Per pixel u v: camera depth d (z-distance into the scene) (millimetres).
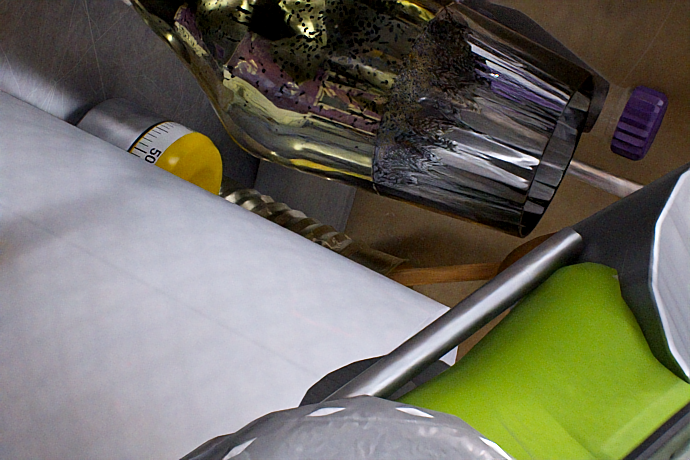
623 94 554
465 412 51
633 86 550
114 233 237
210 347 215
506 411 51
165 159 447
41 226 237
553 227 594
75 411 213
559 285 57
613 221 59
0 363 221
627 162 563
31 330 222
